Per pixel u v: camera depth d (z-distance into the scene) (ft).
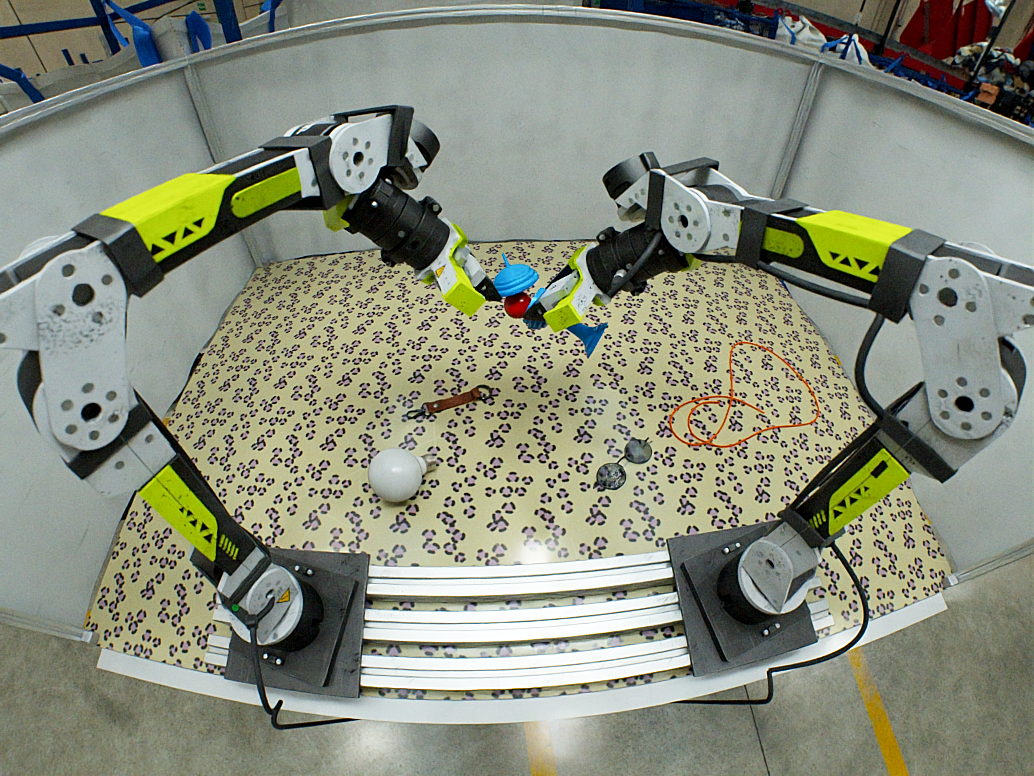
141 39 2.568
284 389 2.405
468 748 3.127
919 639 3.449
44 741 2.382
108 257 0.470
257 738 2.944
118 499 1.726
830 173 2.503
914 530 1.756
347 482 2.009
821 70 2.234
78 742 2.479
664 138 2.854
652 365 2.581
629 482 2.046
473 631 1.453
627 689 1.405
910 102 1.637
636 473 2.080
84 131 1.382
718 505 1.947
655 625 1.465
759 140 2.827
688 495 1.991
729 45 2.258
